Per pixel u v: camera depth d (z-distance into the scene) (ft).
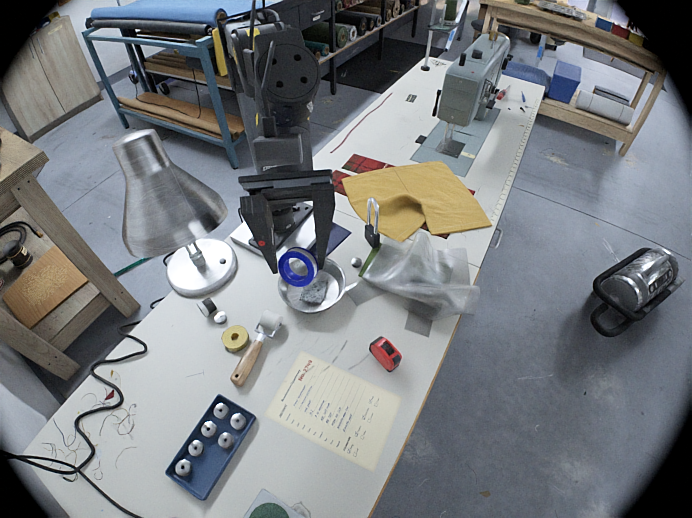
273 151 0.944
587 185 7.048
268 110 0.947
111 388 2.022
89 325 5.075
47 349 4.038
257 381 2.060
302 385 2.040
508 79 4.753
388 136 3.732
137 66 8.312
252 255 2.689
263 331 2.272
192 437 1.836
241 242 2.709
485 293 5.351
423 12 15.507
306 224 2.807
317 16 7.469
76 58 8.783
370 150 3.566
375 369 2.097
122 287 4.831
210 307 2.297
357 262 2.581
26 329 3.680
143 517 1.580
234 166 7.393
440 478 3.761
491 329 4.955
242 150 7.953
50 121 8.960
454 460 3.878
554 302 5.213
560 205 6.632
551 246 5.947
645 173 7.400
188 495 1.662
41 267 4.897
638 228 6.224
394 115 4.025
